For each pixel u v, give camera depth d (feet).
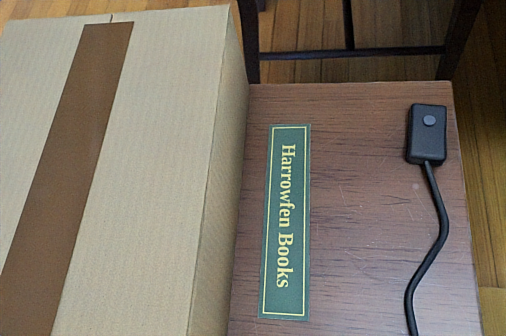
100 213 1.054
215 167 1.129
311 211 1.376
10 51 1.390
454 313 1.172
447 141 1.410
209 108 1.149
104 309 0.940
